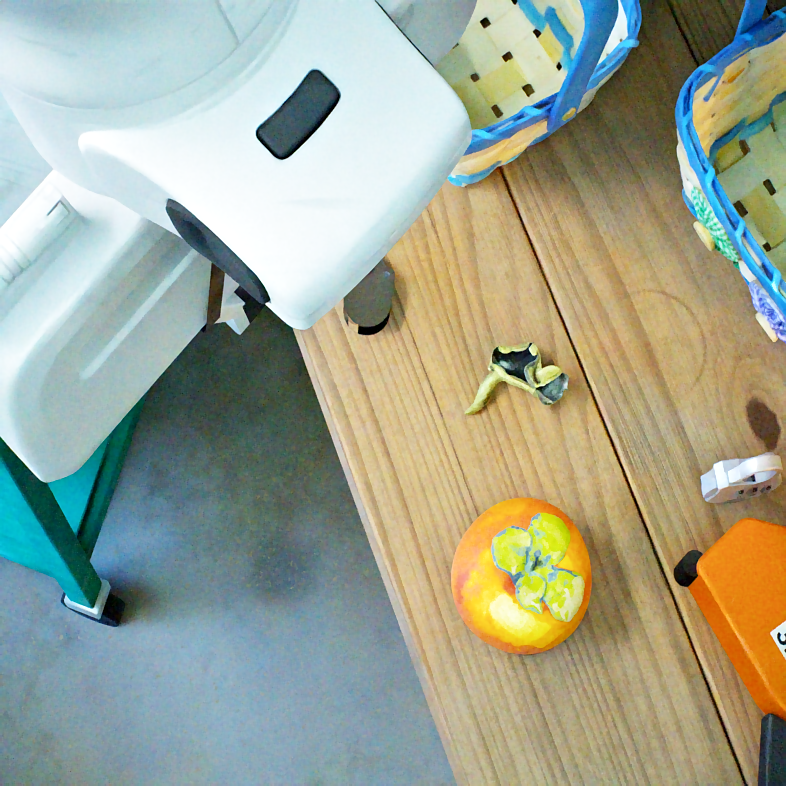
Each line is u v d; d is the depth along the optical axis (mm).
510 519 830
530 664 856
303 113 361
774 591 839
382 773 1679
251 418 1794
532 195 941
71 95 347
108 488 1552
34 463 455
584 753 842
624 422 901
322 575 1743
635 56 974
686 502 888
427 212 935
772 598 838
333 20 367
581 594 823
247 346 1819
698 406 906
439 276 922
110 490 1561
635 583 872
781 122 952
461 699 848
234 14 344
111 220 424
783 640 831
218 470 1773
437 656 855
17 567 1728
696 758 844
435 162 368
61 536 1401
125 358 459
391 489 882
